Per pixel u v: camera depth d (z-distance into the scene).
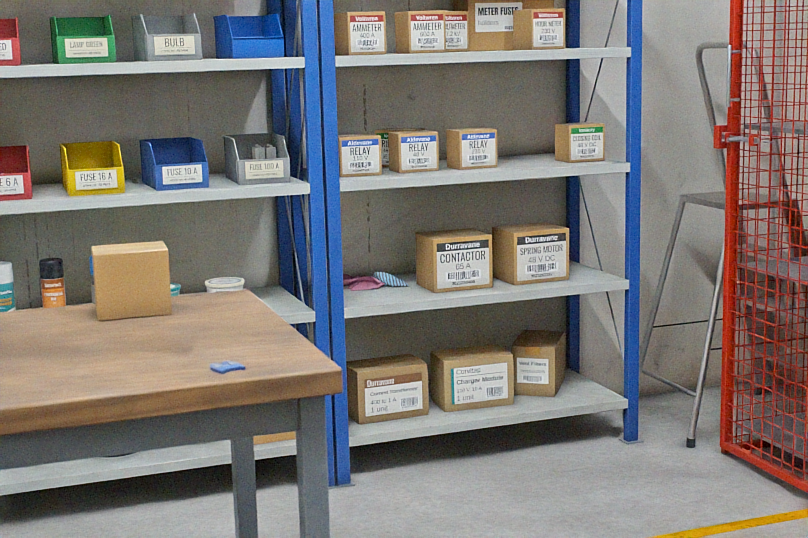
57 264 3.368
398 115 3.997
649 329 4.222
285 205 3.881
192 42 3.349
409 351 4.152
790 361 3.881
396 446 4.000
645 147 4.326
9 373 1.794
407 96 3.996
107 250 2.141
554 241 3.862
